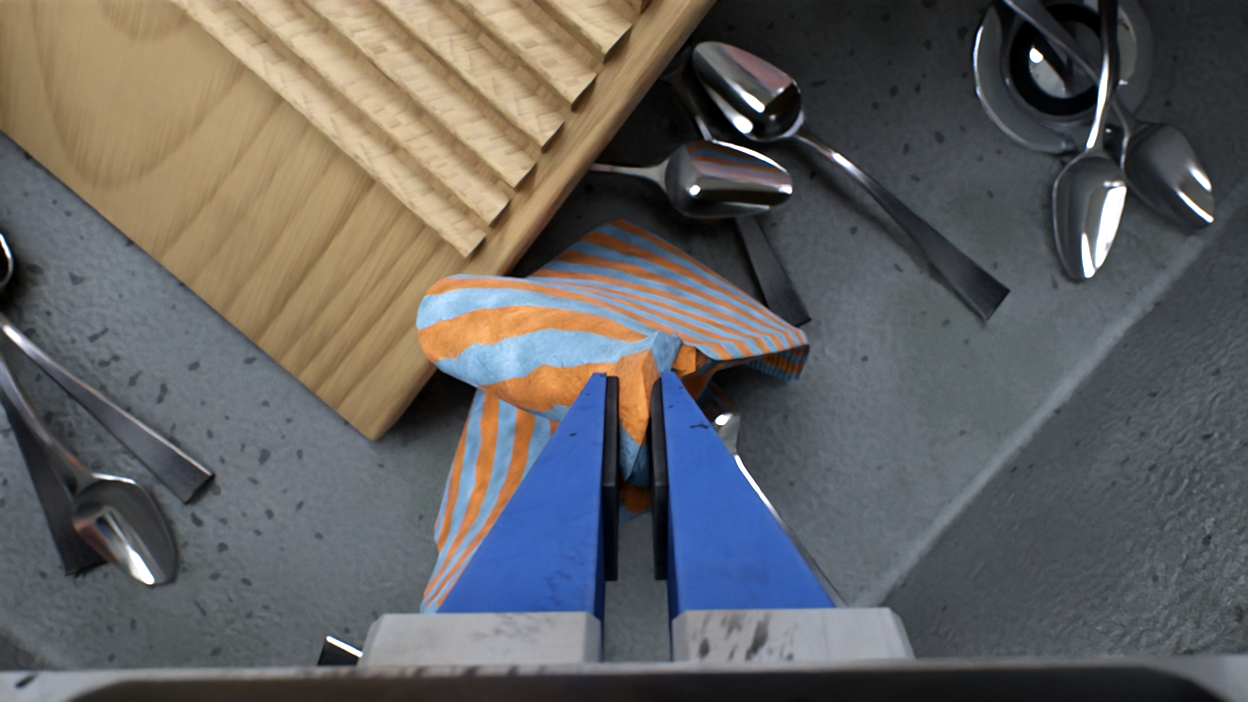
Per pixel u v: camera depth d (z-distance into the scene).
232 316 0.301
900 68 0.319
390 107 0.221
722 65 0.313
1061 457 0.305
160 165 0.272
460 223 0.233
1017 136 0.322
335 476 0.324
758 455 0.330
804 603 0.097
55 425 0.318
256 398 0.320
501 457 0.279
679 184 0.305
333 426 0.322
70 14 0.251
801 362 0.304
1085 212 0.325
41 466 0.307
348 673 0.070
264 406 0.320
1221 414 0.255
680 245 0.322
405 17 0.200
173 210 0.282
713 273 0.285
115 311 0.315
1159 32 0.322
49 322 0.314
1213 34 0.323
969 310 0.328
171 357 0.317
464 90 0.211
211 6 0.226
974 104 0.322
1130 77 0.322
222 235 0.279
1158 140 0.322
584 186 0.318
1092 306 0.330
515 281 0.204
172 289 0.315
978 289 0.324
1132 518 0.254
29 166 0.310
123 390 0.318
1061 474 0.298
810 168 0.321
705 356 0.166
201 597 0.326
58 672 0.070
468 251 0.233
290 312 0.287
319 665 0.328
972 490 0.333
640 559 0.331
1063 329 0.330
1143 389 0.294
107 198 0.292
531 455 0.269
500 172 0.213
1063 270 0.328
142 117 0.263
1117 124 0.323
